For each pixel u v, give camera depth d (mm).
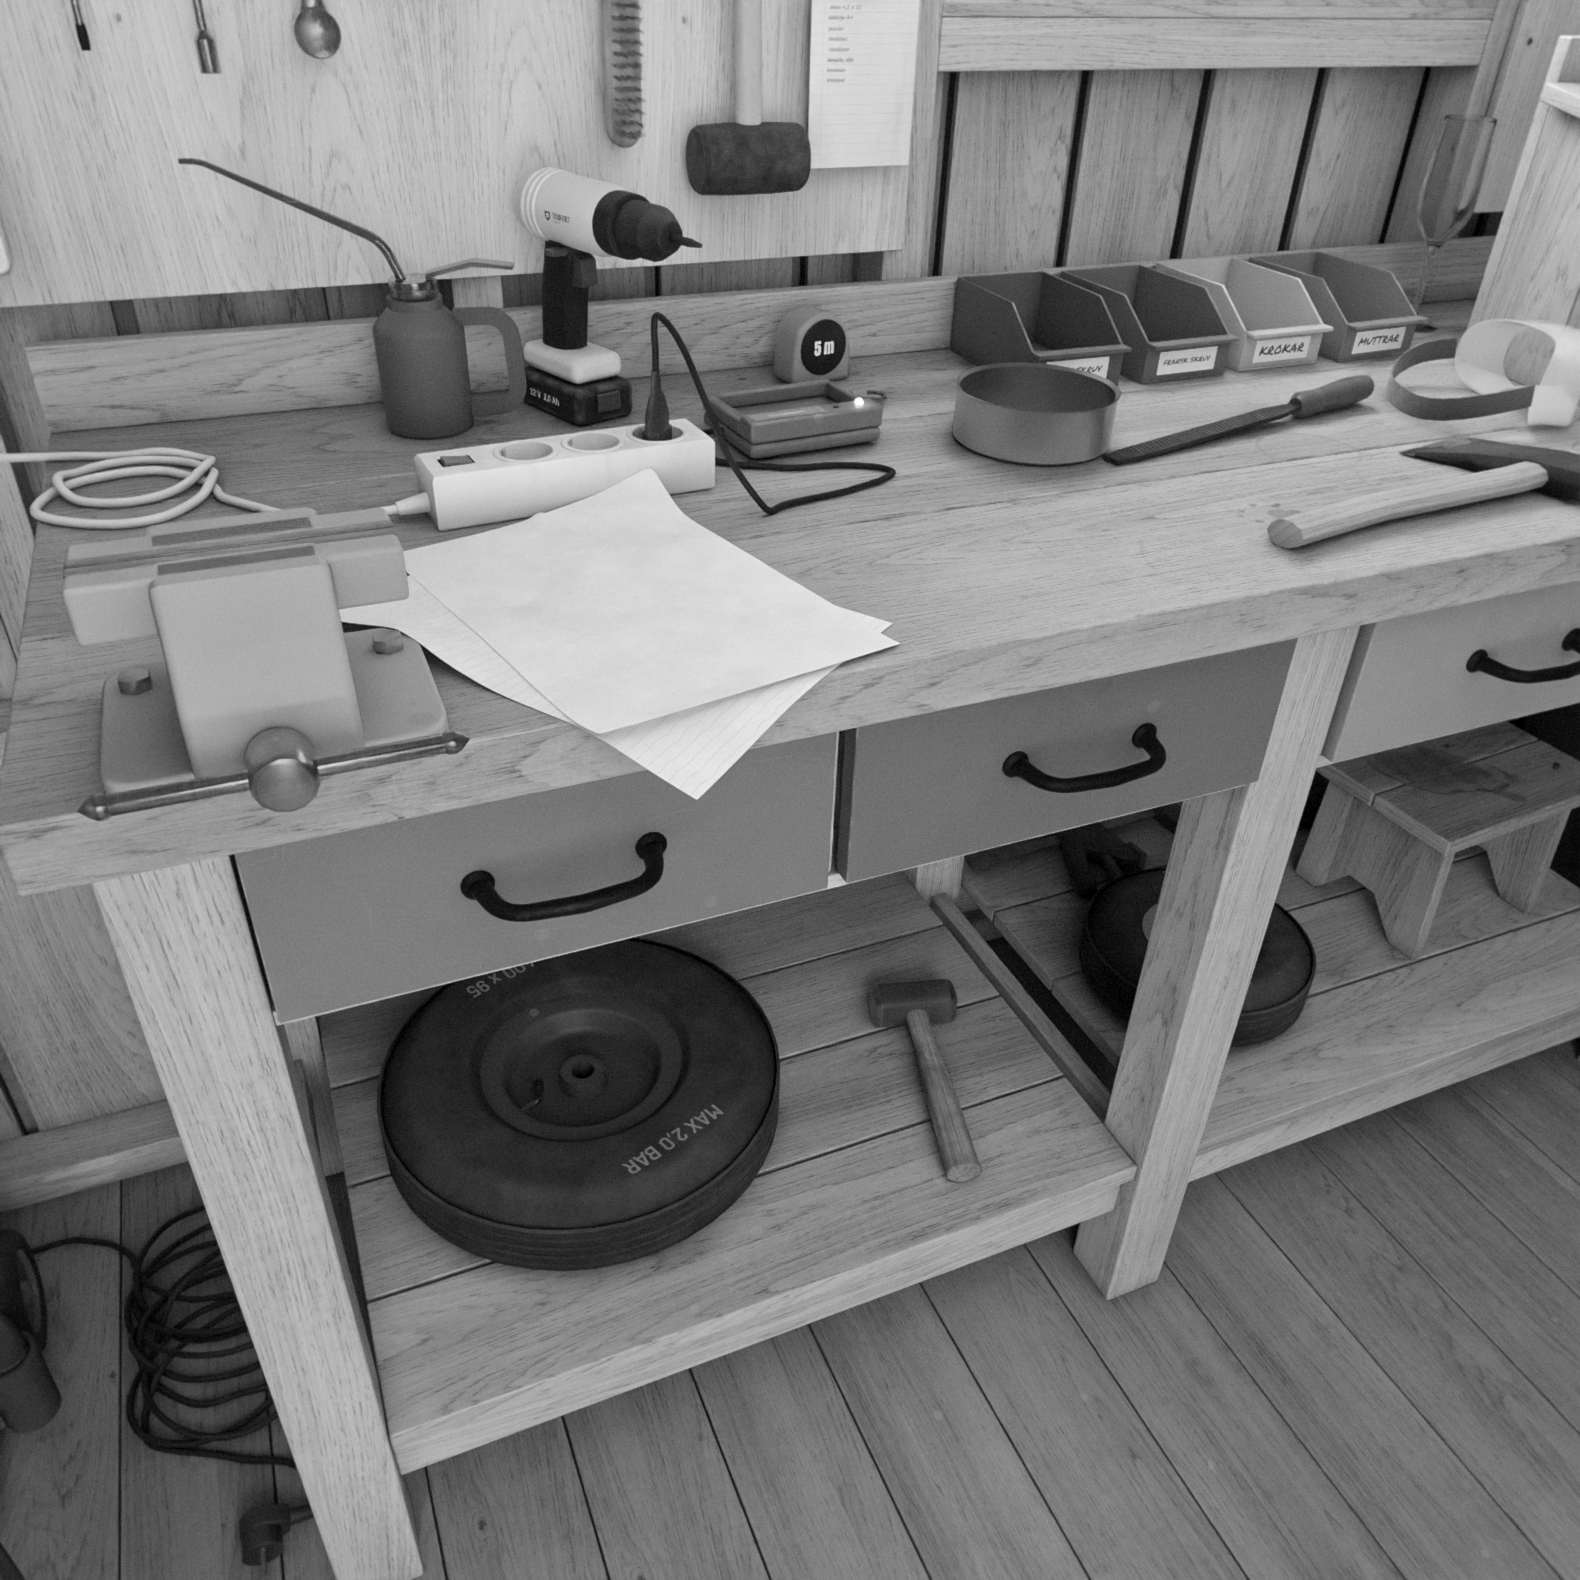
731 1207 1253
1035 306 1352
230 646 568
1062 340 1324
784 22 1126
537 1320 1147
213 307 1142
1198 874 1123
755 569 875
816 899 1652
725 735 712
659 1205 1163
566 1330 1140
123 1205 1498
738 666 761
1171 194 1462
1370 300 1408
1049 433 1042
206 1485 1235
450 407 1069
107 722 666
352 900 746
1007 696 826
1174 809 1801
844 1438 1290
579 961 1405
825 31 1125
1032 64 1248
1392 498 968
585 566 872
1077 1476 1265
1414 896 1556
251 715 574
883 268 1298
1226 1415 1321
